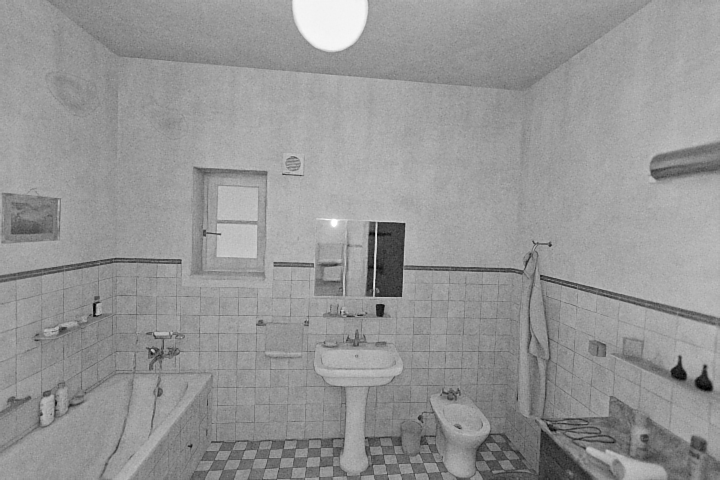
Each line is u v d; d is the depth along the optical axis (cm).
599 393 187.3
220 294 256.5
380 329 270.5
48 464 182.5
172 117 248.3
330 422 269.6
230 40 215.4
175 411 203.8
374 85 262.5
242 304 258.5
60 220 196.3
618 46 183.6
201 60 243.9
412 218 270.1
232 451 250.0
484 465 245.4
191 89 248.8
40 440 178.0
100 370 234.3
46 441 181.6
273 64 245.8
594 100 199.4
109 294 241.1
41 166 182.3
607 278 185.5
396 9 178.4
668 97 154.9
